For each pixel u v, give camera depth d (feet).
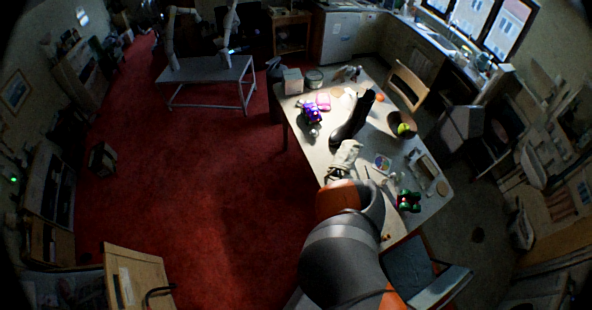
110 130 6.476
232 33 6.094
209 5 6.063
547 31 1.940
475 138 4.498
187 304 3.642
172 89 7.842
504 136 4.742
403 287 3.007
